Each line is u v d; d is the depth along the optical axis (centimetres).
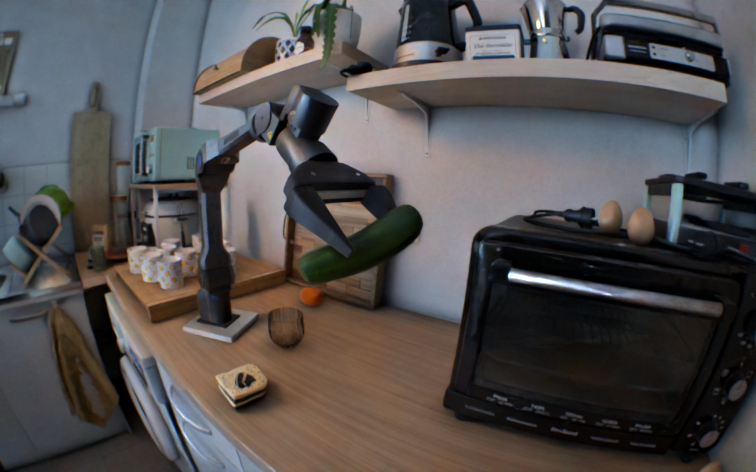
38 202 79.2
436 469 34.6
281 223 119.1
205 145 57.8
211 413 41.6
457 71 52.5
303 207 31.3
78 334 85.8
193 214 142.1
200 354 58.2
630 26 32.6
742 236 23.8
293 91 39.6
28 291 66.7
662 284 26.2
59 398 74.1
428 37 58.1
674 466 22.2
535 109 64.4
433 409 48.1
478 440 39.8
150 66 126.1
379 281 90.2
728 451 15.1
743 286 18.7
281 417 43.9
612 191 57.1
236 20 126.0
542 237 36.9
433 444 39.7
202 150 59.2
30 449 51.1
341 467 34.8
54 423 68.3
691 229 29.1
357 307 91.7
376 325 80.6
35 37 68.0
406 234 33.2
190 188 120.3
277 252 122.9
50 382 71.7
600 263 30.9
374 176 87.5
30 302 67.1
